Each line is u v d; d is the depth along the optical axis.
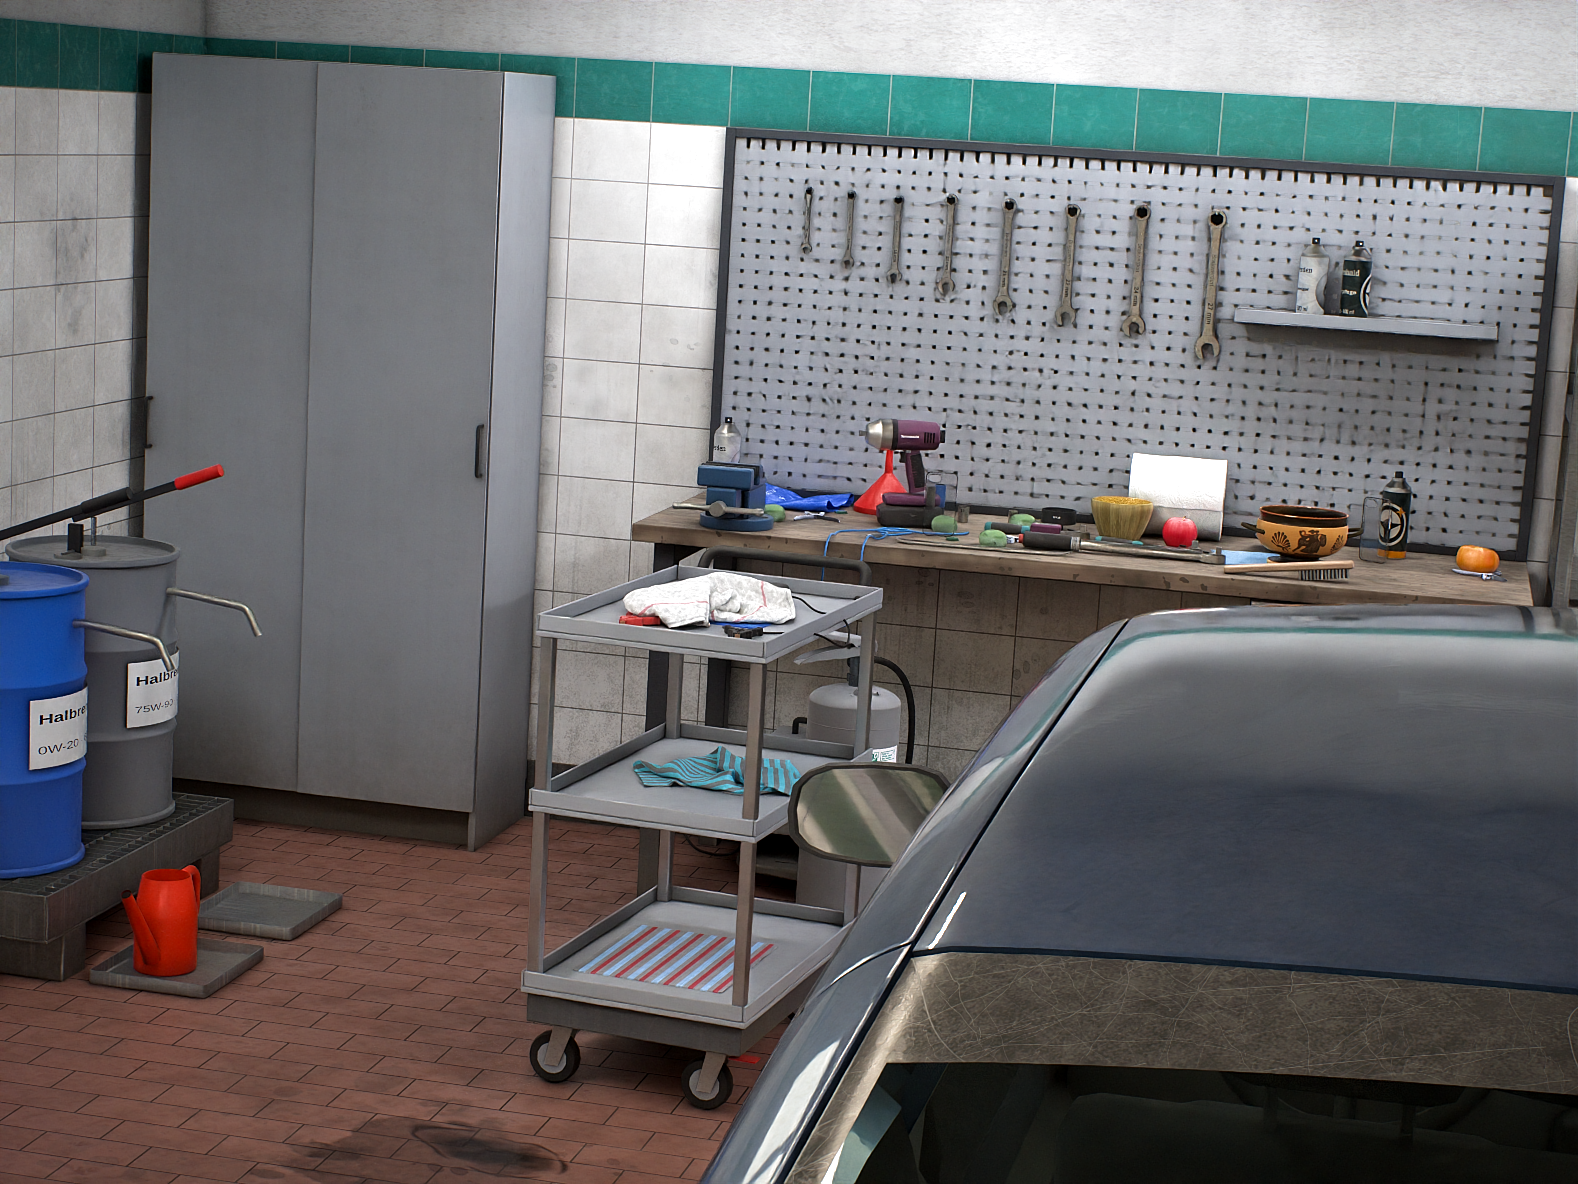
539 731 5.207
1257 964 1.650
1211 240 6.684
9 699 5.735
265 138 6.806
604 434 7.144
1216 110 6.676
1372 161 6.612
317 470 6.895
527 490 7.116
